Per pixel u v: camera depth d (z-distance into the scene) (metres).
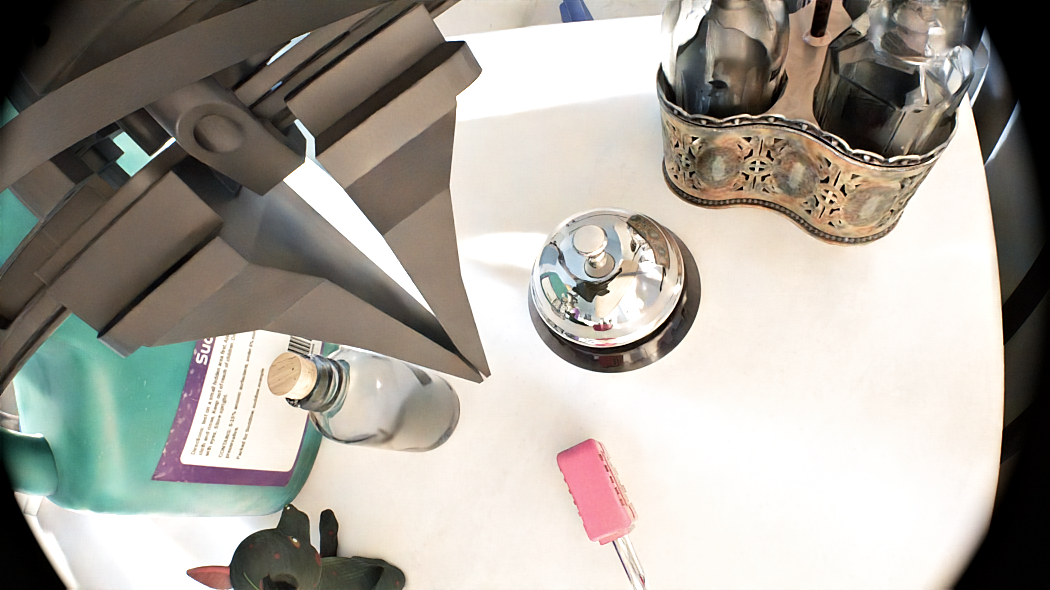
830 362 0.186
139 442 0.160
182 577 0.252
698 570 0.174
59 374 0.147
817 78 0.170
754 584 0.166
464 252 0.271
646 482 0.194
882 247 0.195
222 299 0.071
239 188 0.087
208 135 0.065
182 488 0.179
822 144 0.162
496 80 0.318
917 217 0.194
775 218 0.218
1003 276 0.273
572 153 0.272
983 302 0.171
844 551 0.159
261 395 0.213
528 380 0.229
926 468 0.159
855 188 0.166
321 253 0.098
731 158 0.194
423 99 0.067
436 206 0.091
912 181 0.157
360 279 0.105
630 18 0.301
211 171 0.078
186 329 0.070
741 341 0.202
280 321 0.089
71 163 0.056
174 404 0.173
